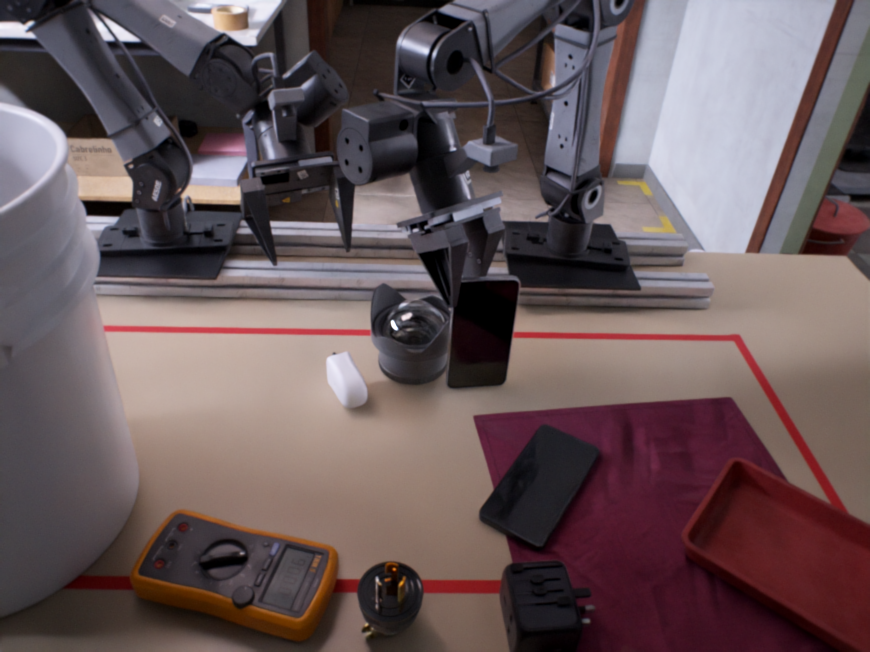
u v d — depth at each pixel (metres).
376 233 1.083
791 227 2.027
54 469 0.552
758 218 2.069
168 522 0.639
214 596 0.582
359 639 0.595
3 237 0.443
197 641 0.586
